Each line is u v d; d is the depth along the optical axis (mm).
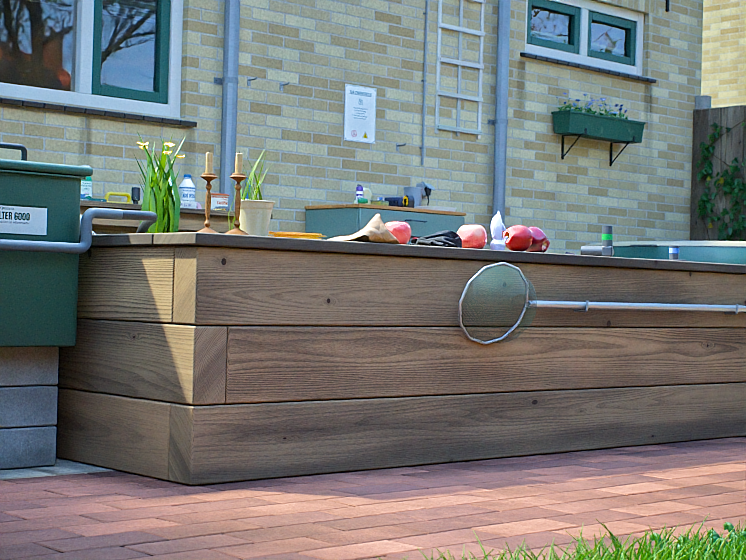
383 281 3422
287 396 3221
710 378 4377
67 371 3441
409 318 3483
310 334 3265
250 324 3148
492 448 3697
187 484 3053
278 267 3198
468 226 3724
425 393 3525
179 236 3071
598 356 3996
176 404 3094
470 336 3634
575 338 3925
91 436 3350
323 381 3294
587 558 1919
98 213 3245
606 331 4019
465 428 3625
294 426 3236
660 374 4198
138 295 3214
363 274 3376
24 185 3168
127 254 3253
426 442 3529
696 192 10076
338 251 3303
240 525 2562
